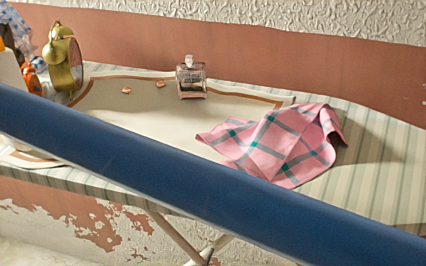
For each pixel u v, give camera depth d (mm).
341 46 1074
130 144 76
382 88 1100
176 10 1155
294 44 1108
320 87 1150
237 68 1194
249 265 1617
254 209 66
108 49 1285
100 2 1209
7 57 939
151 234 1688
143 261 1801
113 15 1219
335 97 1153
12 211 1898
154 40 1223
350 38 1057
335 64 1104
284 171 954
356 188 919
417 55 1028
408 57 1038
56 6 1258
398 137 1006
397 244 60
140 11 1188
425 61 1030
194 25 1163
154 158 74
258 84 1201
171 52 1228
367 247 60
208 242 1615
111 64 1311
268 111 1033
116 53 1285
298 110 1064
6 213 1921
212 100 1133
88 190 985
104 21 1238
